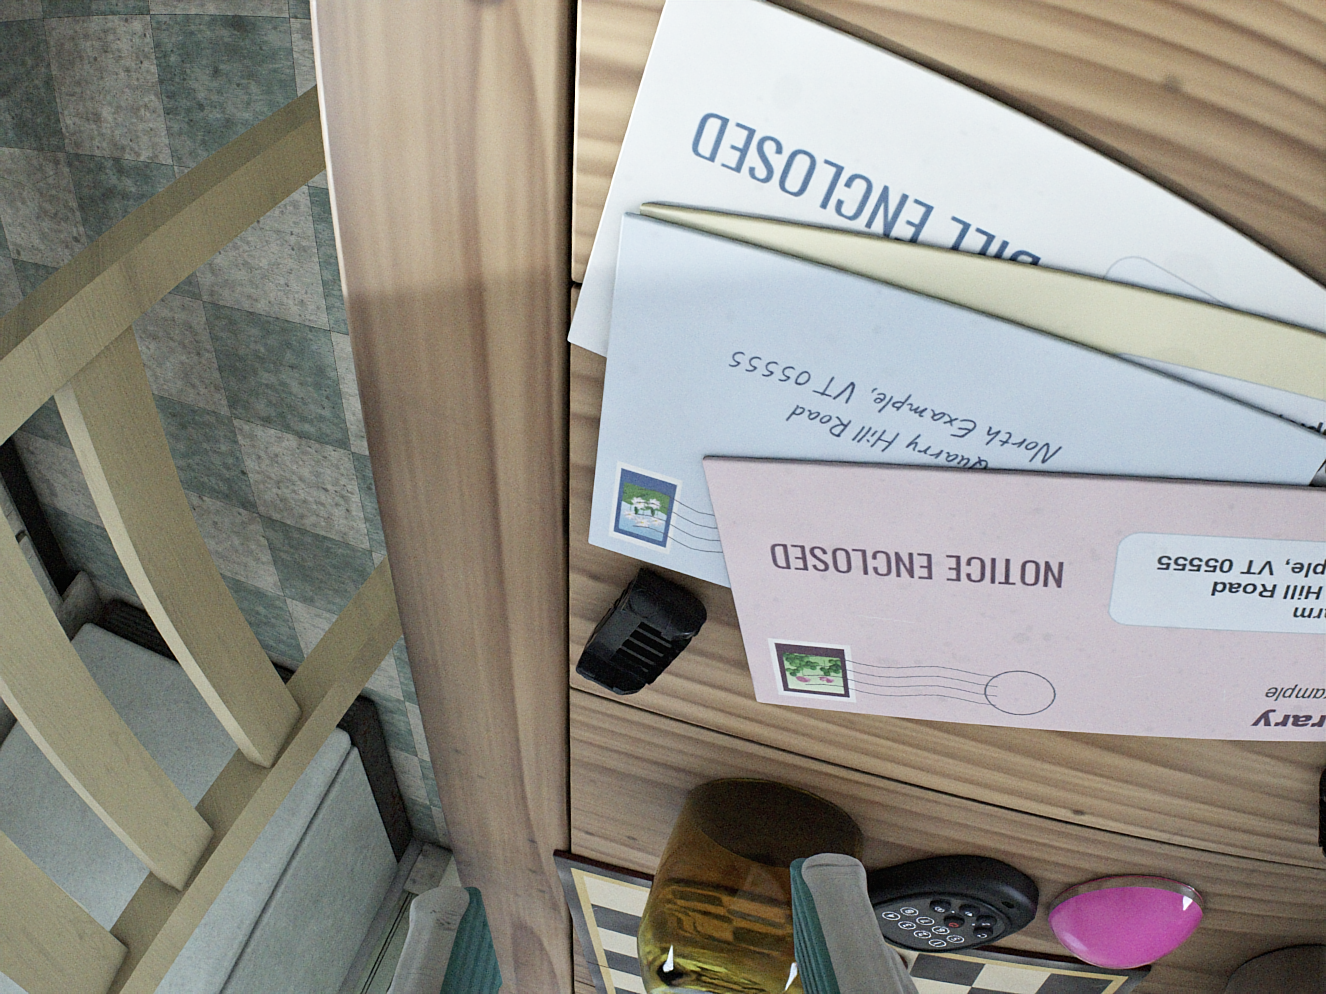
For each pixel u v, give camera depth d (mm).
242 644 634
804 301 235
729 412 264
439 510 340
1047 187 202
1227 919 375
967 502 257
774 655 322
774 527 284
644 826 449
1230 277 199
